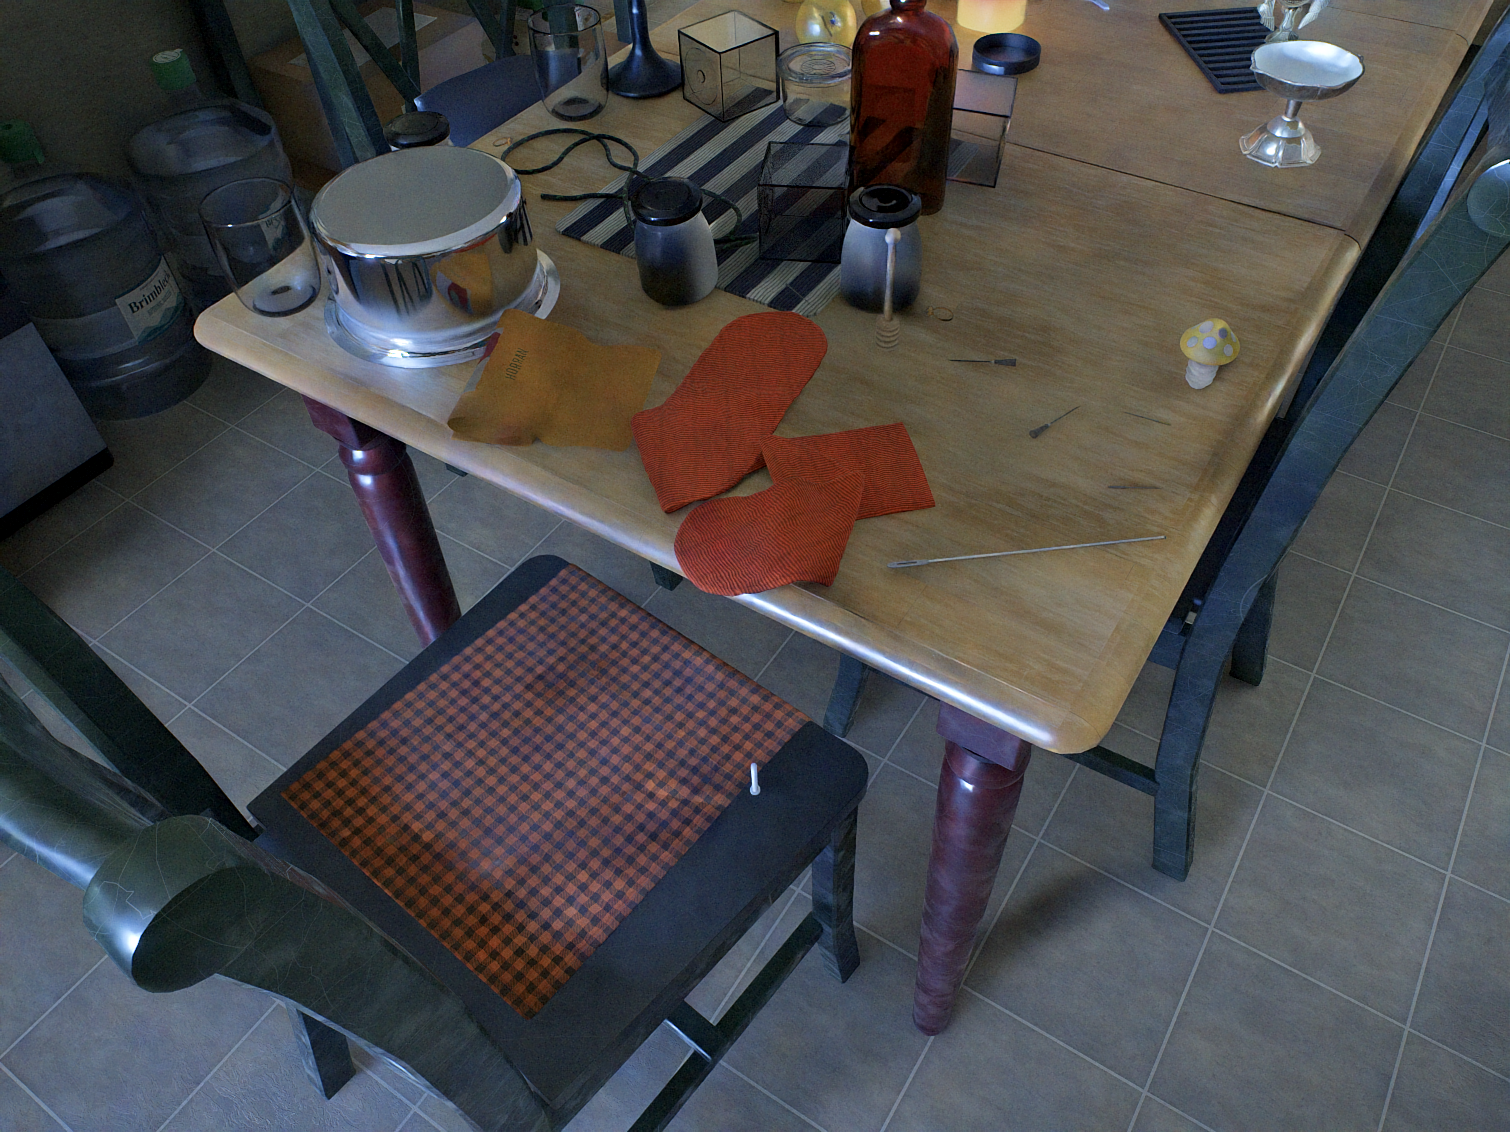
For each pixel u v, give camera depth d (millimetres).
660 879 962
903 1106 1272
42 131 2061
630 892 954
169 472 2020
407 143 1040
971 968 1375
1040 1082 1284
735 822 997
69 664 808
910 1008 1345
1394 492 1894
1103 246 1055
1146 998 1344
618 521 842
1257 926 1399
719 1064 1308
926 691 746
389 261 905
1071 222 1084
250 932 418
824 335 973
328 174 2376
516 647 1135
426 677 1114
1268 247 1046
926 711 1628
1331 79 1119
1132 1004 1340
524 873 969
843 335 976
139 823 488
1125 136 1192
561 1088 851
